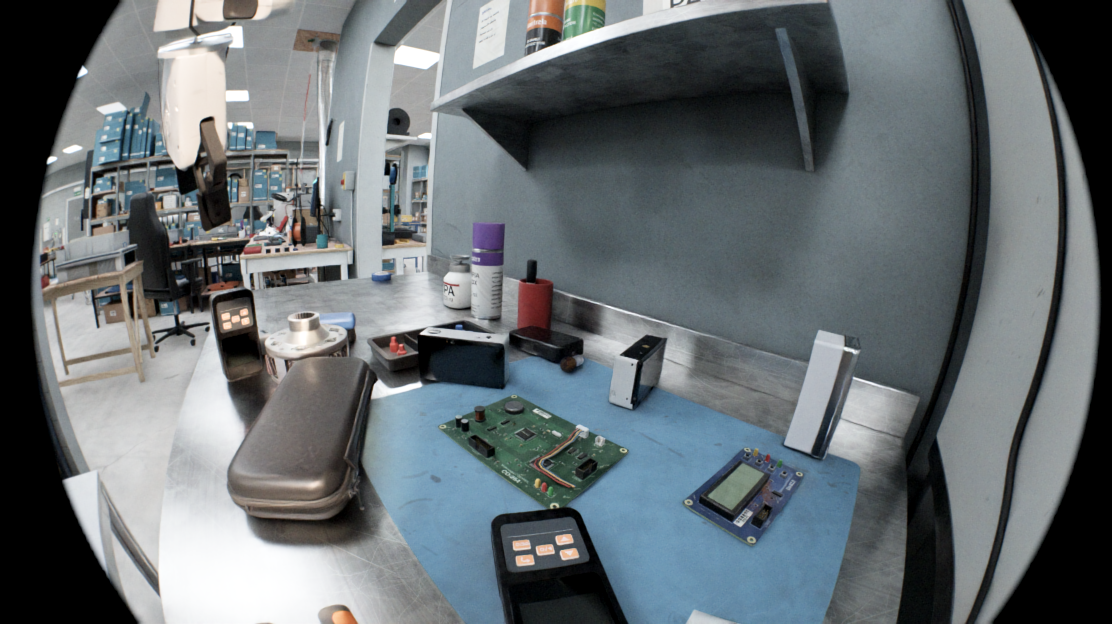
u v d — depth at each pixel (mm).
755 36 275
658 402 434
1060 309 78
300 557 166
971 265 255
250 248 1764
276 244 2075
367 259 2055
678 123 527
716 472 300
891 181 323
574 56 395
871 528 202
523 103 613
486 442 315
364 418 305
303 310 677
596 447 334
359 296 827
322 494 197
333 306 727
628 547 219
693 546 217
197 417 265
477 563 197
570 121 688
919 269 311
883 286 348
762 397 452
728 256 503
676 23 285
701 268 537
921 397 314
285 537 177
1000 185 185
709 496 254
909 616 264
